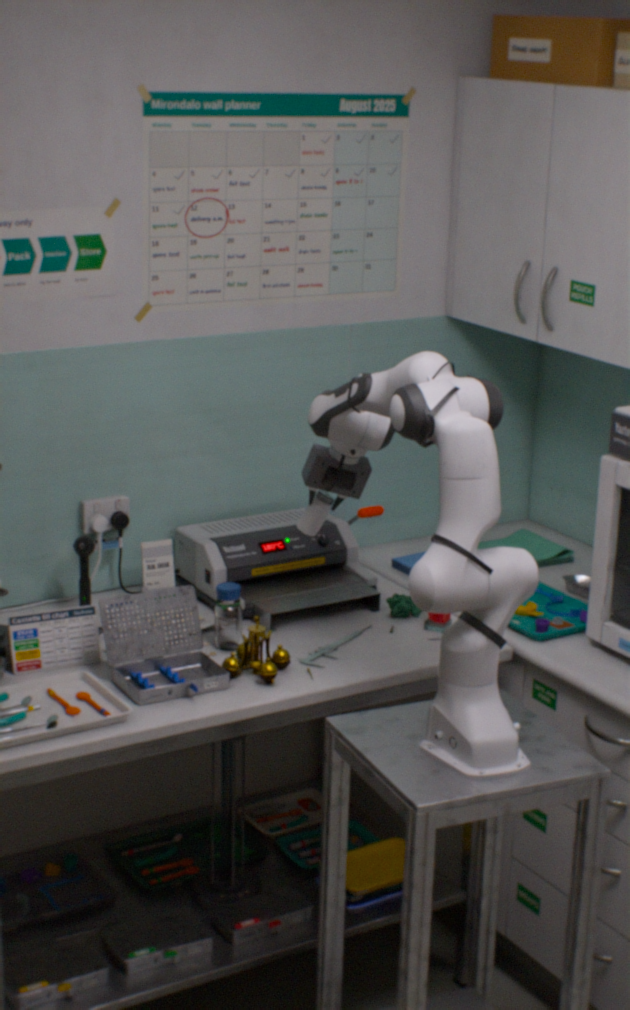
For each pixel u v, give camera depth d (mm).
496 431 4370
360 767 3039
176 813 4104
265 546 3813
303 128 3808
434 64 3952
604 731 3423
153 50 3559
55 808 3968
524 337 3906
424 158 4012
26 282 3550
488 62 4034
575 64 3677
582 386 4242
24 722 3138
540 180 3776
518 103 3807
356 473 3507
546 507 4440
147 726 3147
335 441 3465
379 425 3339
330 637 3622
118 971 3427
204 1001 3775
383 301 4066
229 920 3564
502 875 3819
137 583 3907
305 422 4035
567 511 4365
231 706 3249
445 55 3961
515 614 3786
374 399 3164
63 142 3508
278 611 3635
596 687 3406
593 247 3649
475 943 3466
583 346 3725
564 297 3759
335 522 3945
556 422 4354
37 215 3522
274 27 3698
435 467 4294
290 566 3829
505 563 2949
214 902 3650
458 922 3830
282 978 3874
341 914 3276
